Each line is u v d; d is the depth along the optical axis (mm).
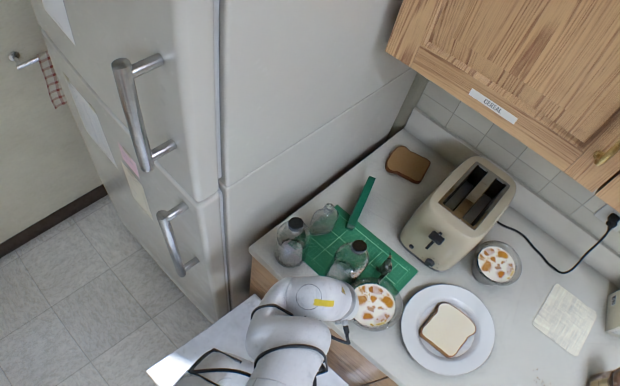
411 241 1012
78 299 1601
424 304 942
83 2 617
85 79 864
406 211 1132
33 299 1554
